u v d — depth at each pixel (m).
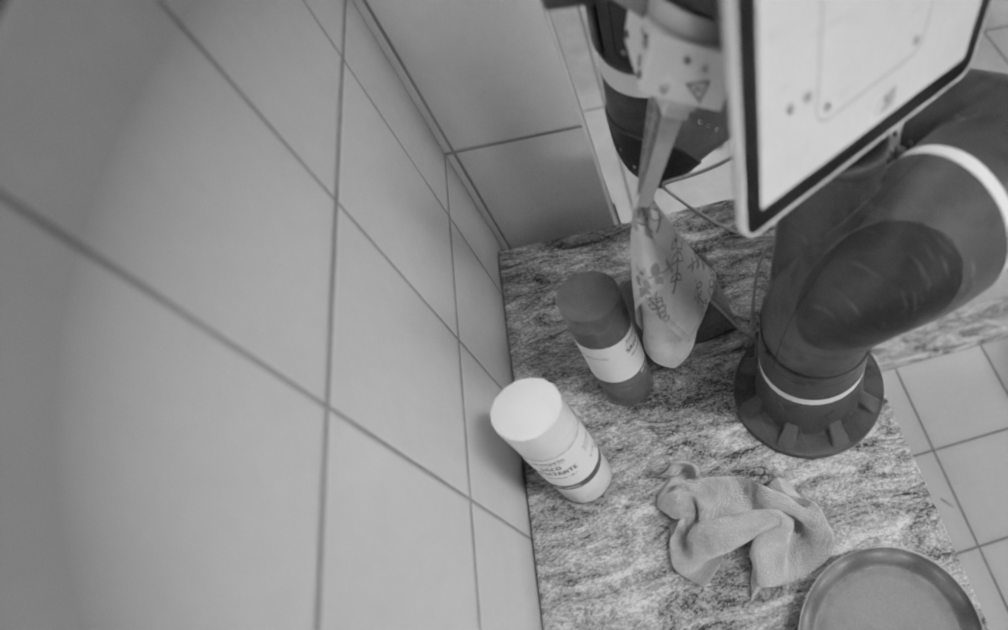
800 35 0.289
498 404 0.549
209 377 0.292
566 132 0.800
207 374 0.291
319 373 0.380
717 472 0.731
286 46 0.450
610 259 0.887
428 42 0.657
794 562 0.677
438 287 0.625
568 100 0.762
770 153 0.334
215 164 0.337
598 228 0.963
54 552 0.205
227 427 0.294
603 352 0.648
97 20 0.283
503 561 0.599
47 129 0.243
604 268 0.879
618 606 0.660
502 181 0.836
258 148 0.381
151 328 0.267
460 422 0.586
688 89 0.414
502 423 0.540
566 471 0.618
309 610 0.316
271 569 0.298
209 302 0.305
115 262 0.258
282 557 0.307
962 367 1.785
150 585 0.235
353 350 0.428
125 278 0.260
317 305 0.399
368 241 0.496
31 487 0.203
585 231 0.960
